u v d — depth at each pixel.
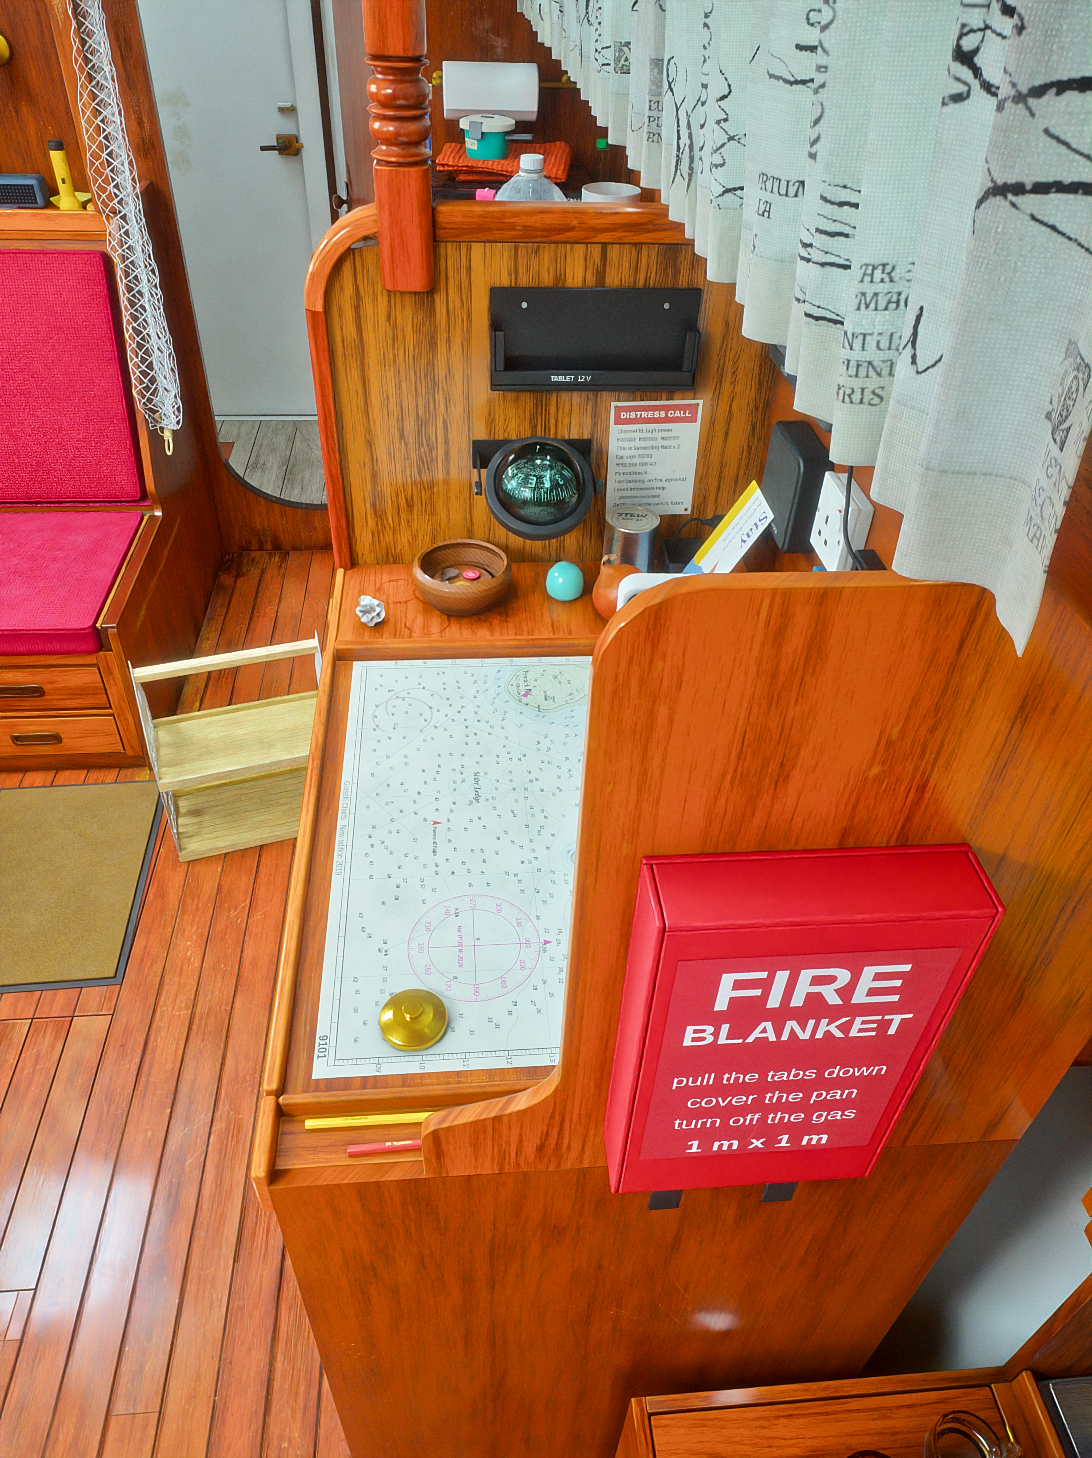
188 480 2.826
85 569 2.321
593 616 1.381
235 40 3.269
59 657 2.220
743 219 0.679
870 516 1.039
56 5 2.034
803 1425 1.052
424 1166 0.764
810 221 0.555
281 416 4.083
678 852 0.554
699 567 1.354
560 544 1.474
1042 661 0.486
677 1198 0.767
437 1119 0.734
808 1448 1.036
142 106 2.454
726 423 1.372
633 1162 0.680
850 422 0.501
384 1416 1.133
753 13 0.609
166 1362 1.482
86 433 2.469
